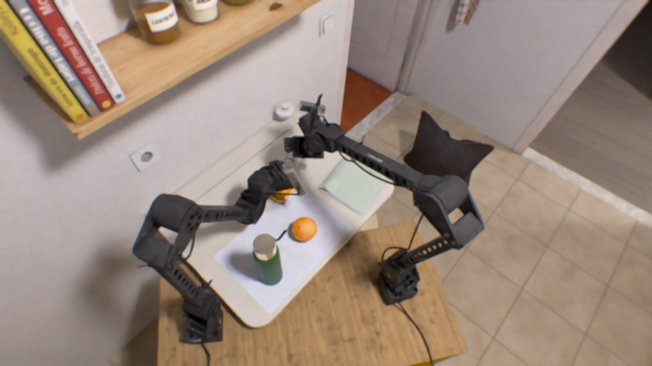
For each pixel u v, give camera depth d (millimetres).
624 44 3113
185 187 1311
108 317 1456
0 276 966
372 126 2517
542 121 2138
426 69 2499
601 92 2757
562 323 1783
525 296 1856
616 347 1724
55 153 880
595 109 2650
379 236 1270
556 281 1904
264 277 1049
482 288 1877
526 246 2016
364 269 1201
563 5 1723
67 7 535
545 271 1935
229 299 1086
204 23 849
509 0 1871
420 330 1094
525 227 2084
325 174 1355
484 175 2292
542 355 1699
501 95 2231
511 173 2304
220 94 1190
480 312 1807
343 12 1443
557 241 2037
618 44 3111
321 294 1151
